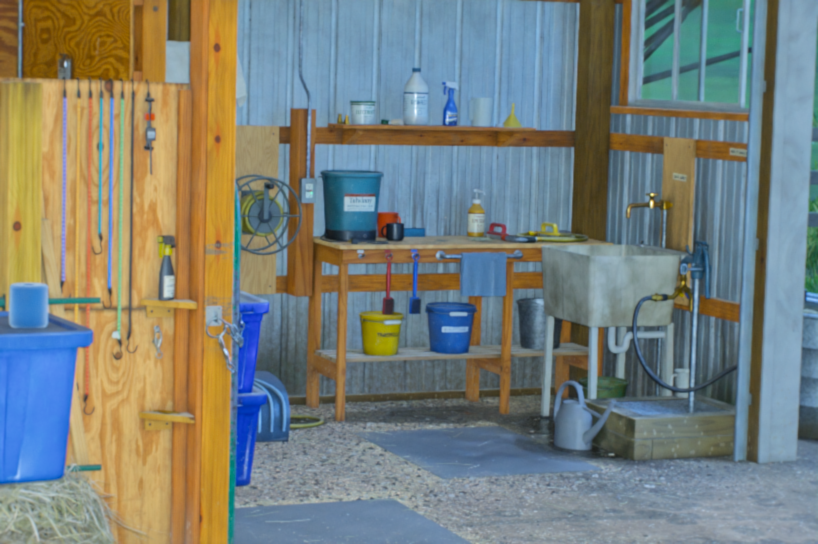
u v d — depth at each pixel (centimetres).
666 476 848.8
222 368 619.0
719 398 946.5
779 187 871.7
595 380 935.3
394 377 1024.1
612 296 932.6
